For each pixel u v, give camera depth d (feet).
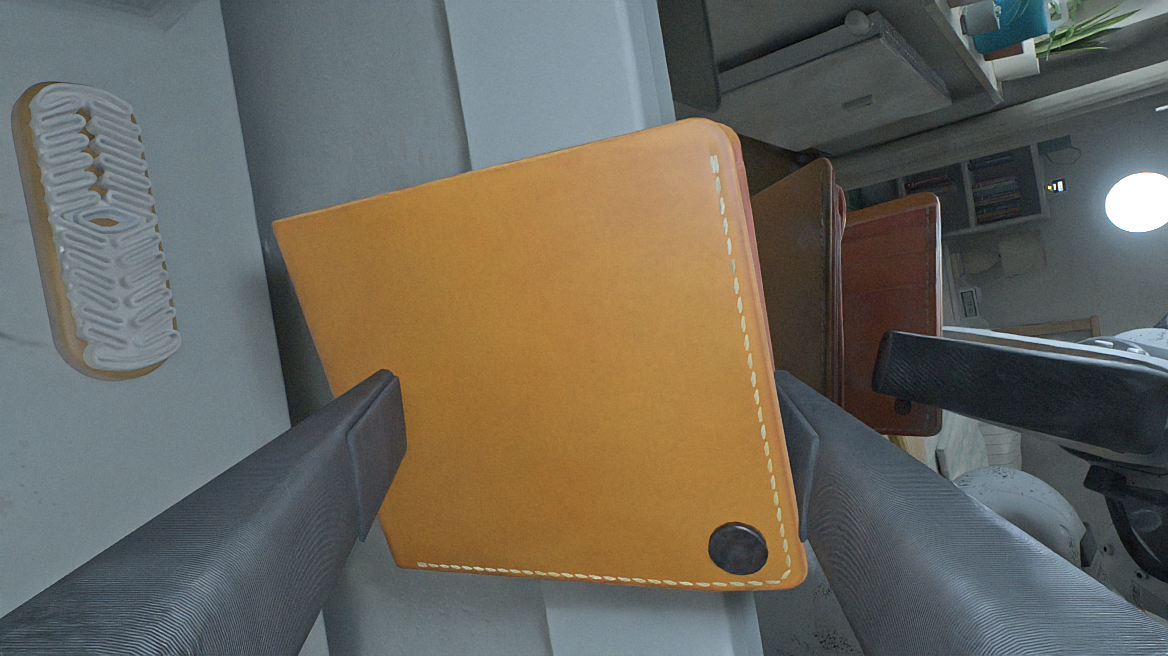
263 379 1.230
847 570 0.351
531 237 0.404
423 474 0.519
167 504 1.084
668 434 0.421
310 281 0.492
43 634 0.226
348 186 1.211
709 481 0.425
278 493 0.321
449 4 0.817
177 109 1.172
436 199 0.415
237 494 0.316
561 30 0.725
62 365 1.000
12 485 0.939
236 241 1.223
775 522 0.424
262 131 1.356
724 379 0.402
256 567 0.286
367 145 1.168
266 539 0.298
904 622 0.289
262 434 1.216
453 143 1.046
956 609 0.255
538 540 0.496
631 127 0.687
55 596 0.245
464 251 0.421
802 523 0.416
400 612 1.249
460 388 0.467
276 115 1.321
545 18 0.736
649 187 0.380
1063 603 0.246
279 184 1.340
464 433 0.483
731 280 0.384
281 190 1.338
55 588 0.250
